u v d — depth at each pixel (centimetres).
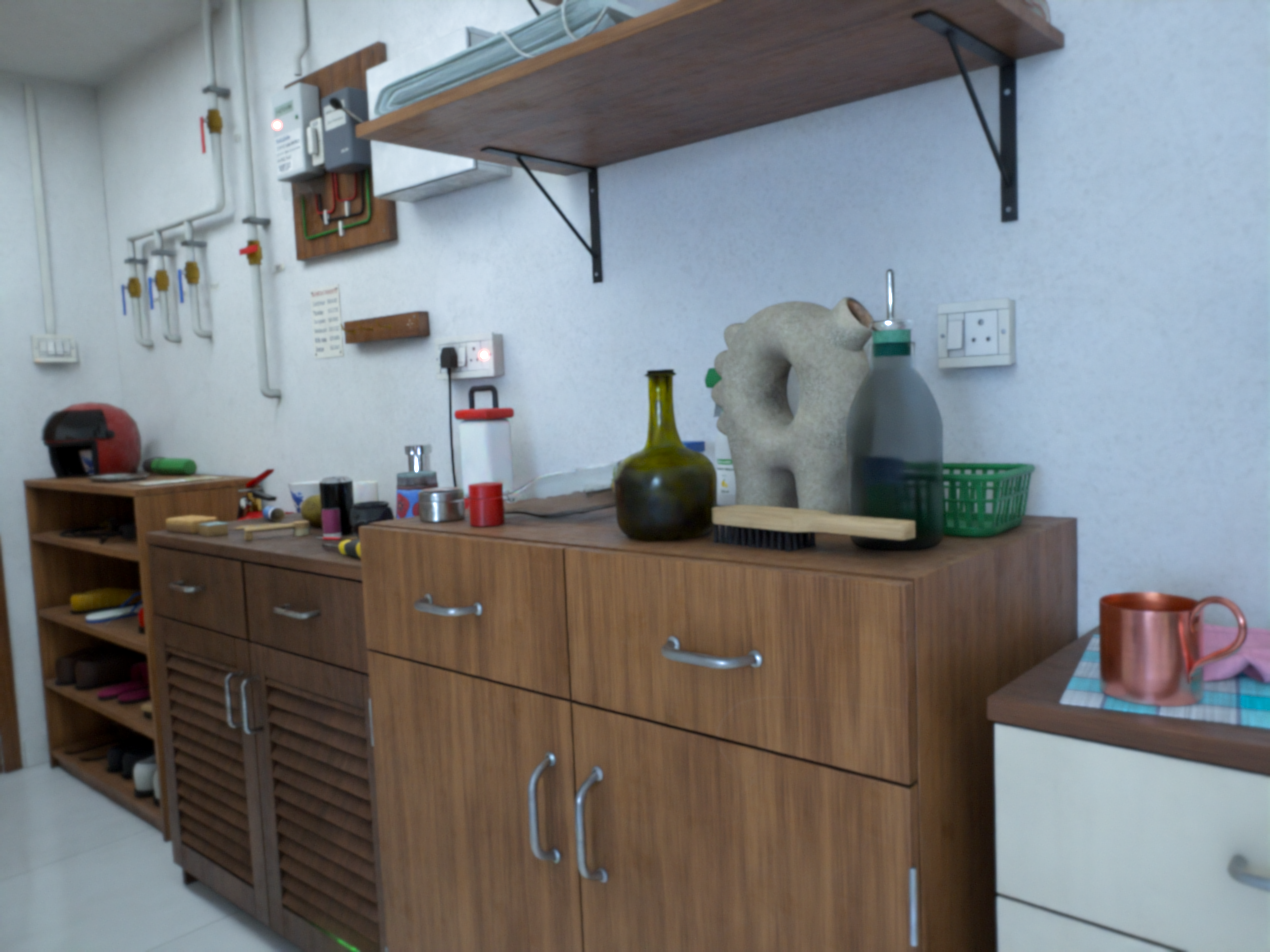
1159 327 116.4
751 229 153.6
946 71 127.7
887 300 107.1
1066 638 122.4
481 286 198.1
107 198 318.6
